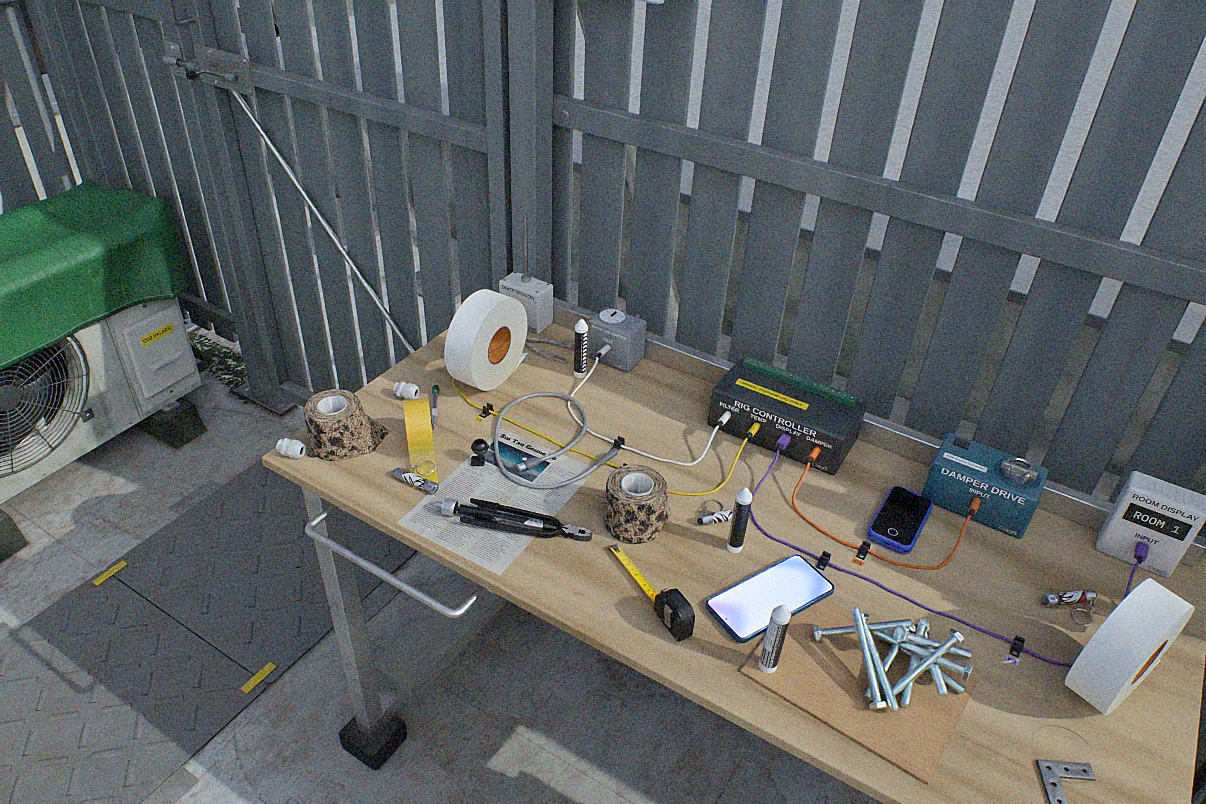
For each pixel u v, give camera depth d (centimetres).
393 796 175.2
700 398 150.0
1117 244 125.5
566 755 183.8
